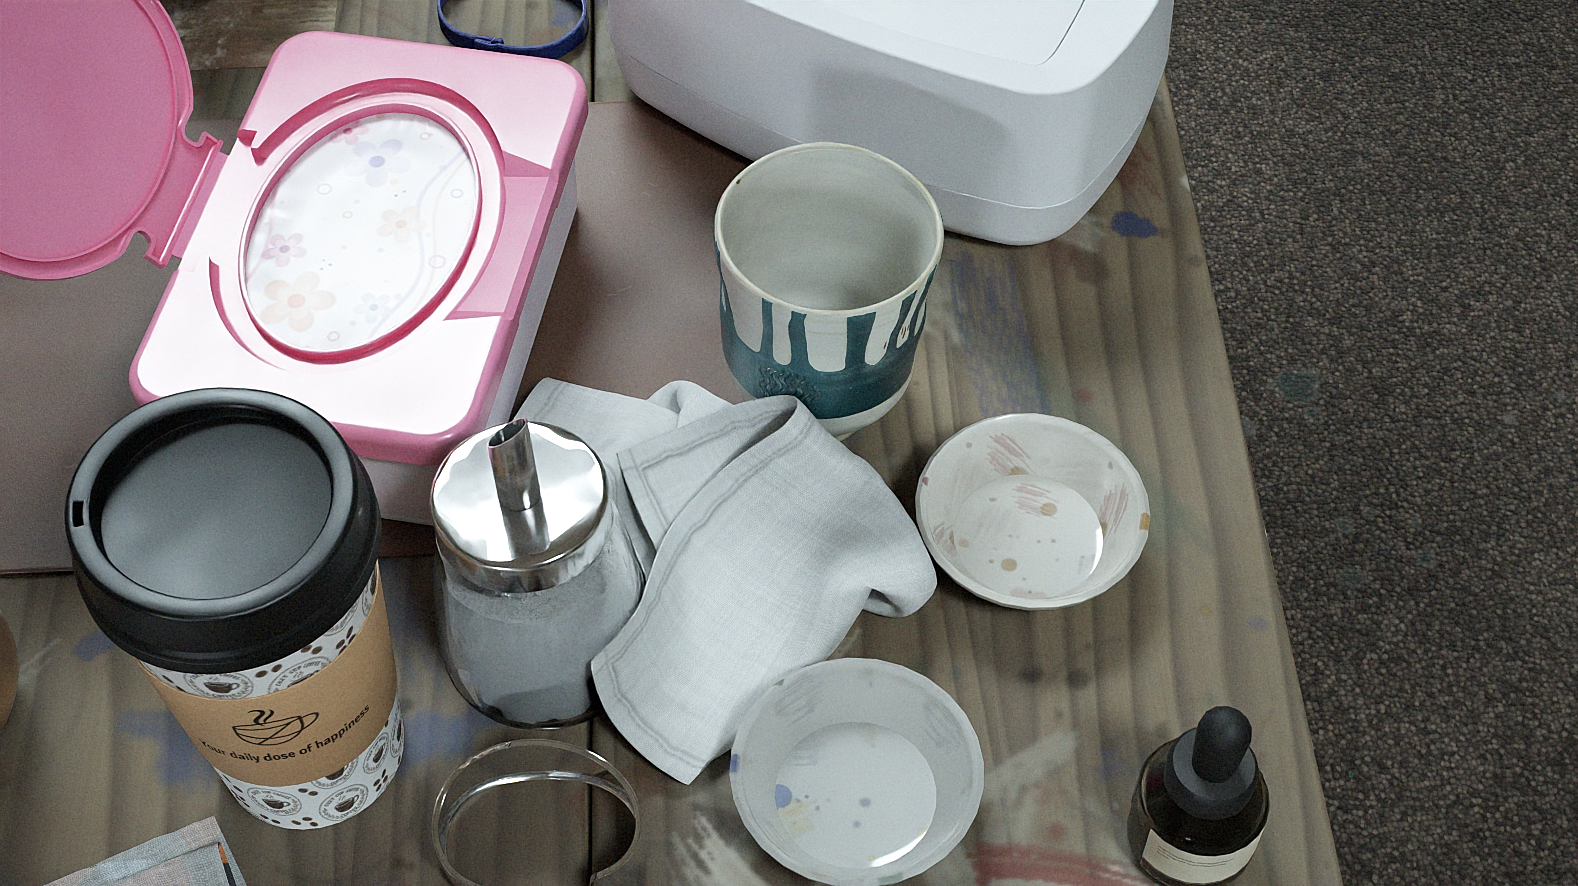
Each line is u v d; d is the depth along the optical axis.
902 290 0.781
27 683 0.743
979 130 0.797
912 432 0.803
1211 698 0.736
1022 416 0.776
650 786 0.718
